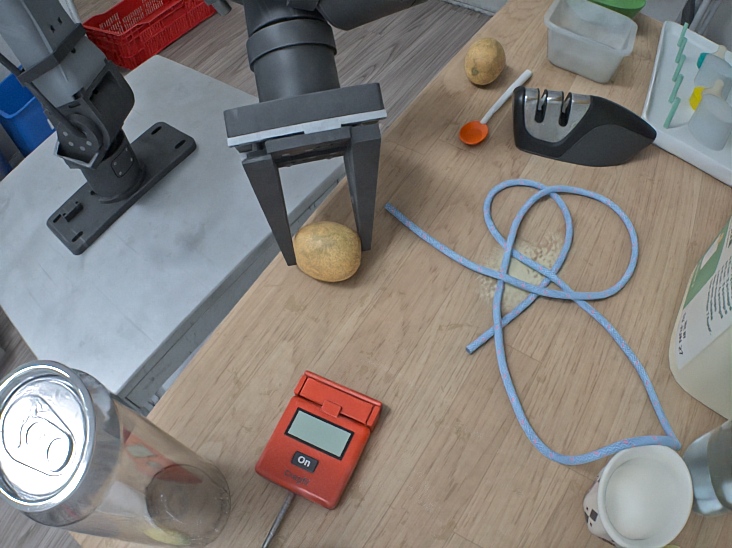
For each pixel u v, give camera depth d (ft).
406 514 0.971
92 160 1.397
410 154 1.469
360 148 1.015
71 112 1.290
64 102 1.244
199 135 1.842
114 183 1.595
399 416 1.078
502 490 0.985
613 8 1.687
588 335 1.154
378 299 1.227
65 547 3.407
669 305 1.183
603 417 1.049
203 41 6.884
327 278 1.186
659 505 0.847
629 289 1.212
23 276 1.548
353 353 1.158
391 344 1.165
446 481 1.002
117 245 1.591
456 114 1.557
